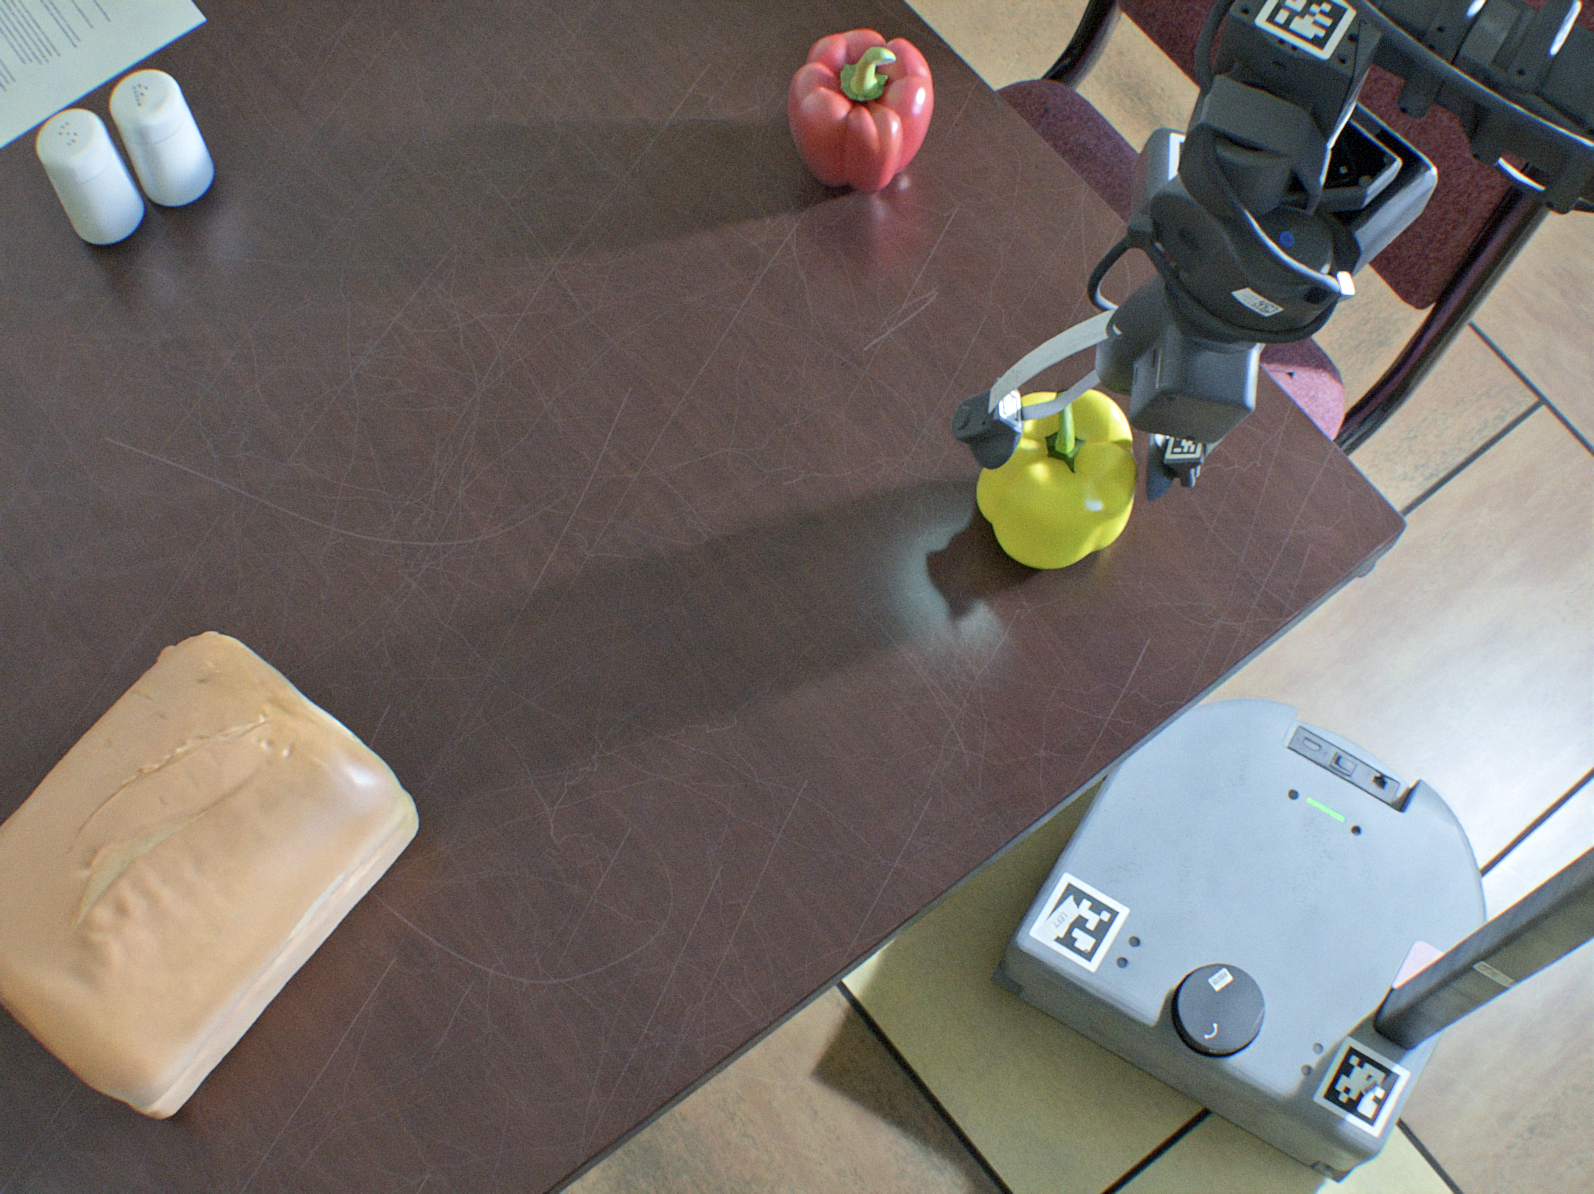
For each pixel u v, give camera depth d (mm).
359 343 1161
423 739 1075
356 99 1223
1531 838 1839
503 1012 1023
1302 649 1904
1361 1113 1589
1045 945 1637
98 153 1112
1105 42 1603
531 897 1045
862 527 1123
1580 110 732
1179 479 1136
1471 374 2014
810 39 1242
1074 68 1622
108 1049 911
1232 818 1677
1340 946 1638
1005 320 1171
